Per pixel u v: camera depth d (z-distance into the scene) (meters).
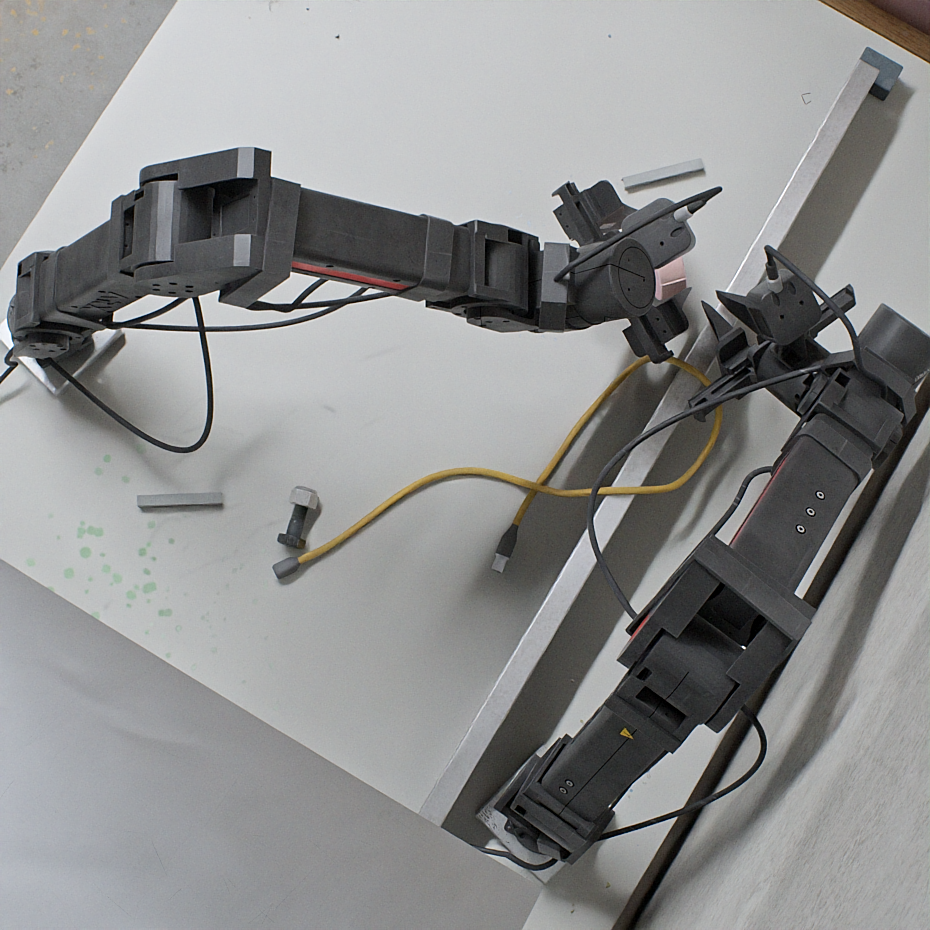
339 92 1.615
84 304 1.360
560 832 1.372
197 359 1.579
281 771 0.900
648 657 1.163
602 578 1.548
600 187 1.481
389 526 1.556
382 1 1.628
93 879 0.819
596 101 1.612
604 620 1.542
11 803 0.832
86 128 2.529
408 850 0.892
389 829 0.897
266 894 0.846
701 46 1.620
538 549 1.552
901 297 1.583
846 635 1.350
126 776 0.865
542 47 1.621
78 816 0.840
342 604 1.546
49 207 1.601
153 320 1.585
